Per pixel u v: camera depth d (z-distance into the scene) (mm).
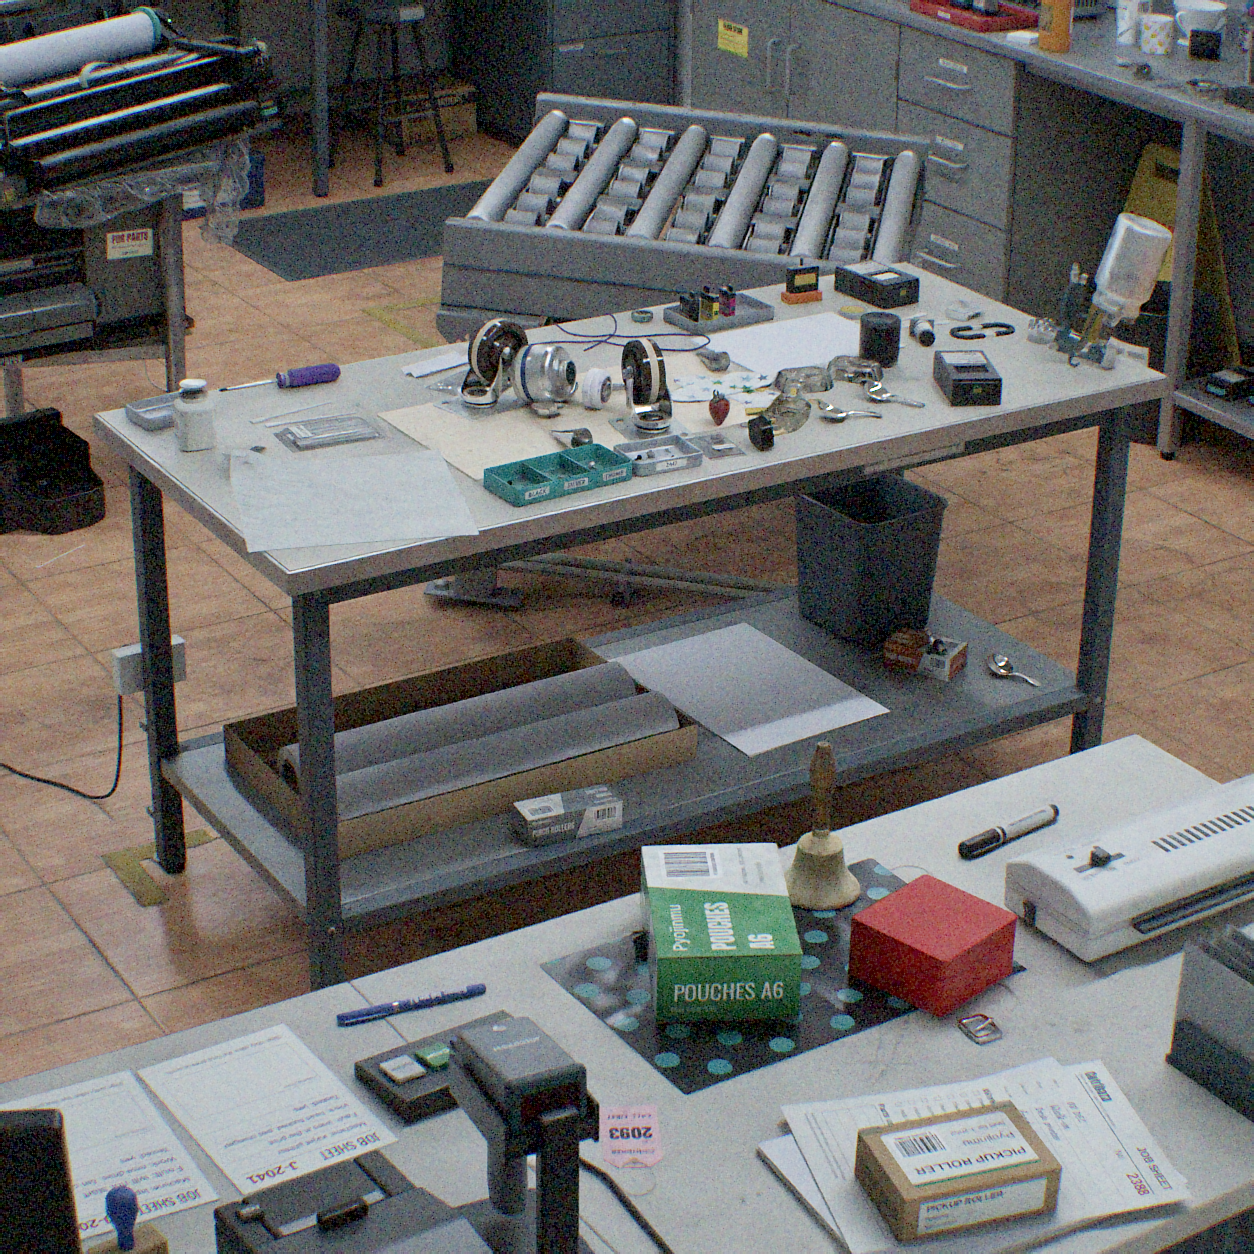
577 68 8431
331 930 3800
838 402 4123
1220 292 6506
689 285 5014
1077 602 5391
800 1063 2292
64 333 5661
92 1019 3942
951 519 5788
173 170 5656
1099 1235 2064
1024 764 4738
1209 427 6352
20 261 5627
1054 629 5269
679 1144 2181
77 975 4054
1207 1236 2174
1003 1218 2063
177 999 4000
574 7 8339
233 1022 2339
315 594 3576
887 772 4707
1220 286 6494
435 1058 2248
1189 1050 2259
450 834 4040
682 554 5592
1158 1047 2312
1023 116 6310
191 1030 2325
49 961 4089
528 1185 2126
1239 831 2533
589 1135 1943
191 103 5802
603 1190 2122
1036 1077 2254
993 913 2404
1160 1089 2252
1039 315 6577
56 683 4994
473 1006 2371
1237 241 6618
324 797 3713
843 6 6777
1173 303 5985
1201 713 4930
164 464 3854
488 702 4238
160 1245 2014
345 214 7936
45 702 4919
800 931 2493
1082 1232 2068
